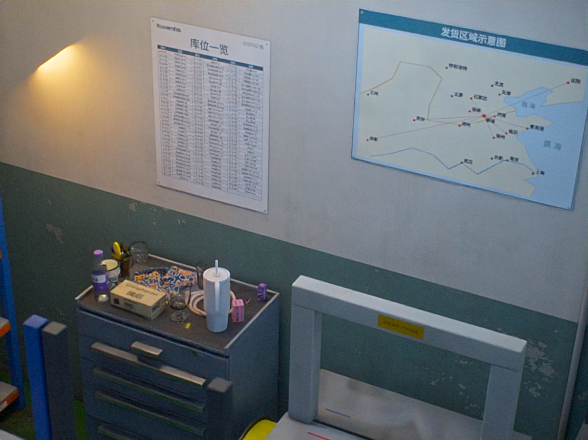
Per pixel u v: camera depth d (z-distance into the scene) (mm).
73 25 4310
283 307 4451
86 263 4864
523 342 3512
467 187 3824
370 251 4132
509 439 3677
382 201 4010
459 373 4191
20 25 4435
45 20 4364
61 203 4772
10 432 5101
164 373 4230
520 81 3561
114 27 4222
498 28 3520
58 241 4884
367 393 4195
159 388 4319
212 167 4298
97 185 4627
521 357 3495
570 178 3629
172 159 4373
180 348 4179
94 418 4599
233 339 4120
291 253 4310
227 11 3958
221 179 4304
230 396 2251
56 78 4470
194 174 4355
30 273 5063
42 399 2493
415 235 4009
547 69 3502
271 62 3967
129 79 4300
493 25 3524
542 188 3691
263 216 4293
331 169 4051
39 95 4554
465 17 3555
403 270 4101
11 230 4994
